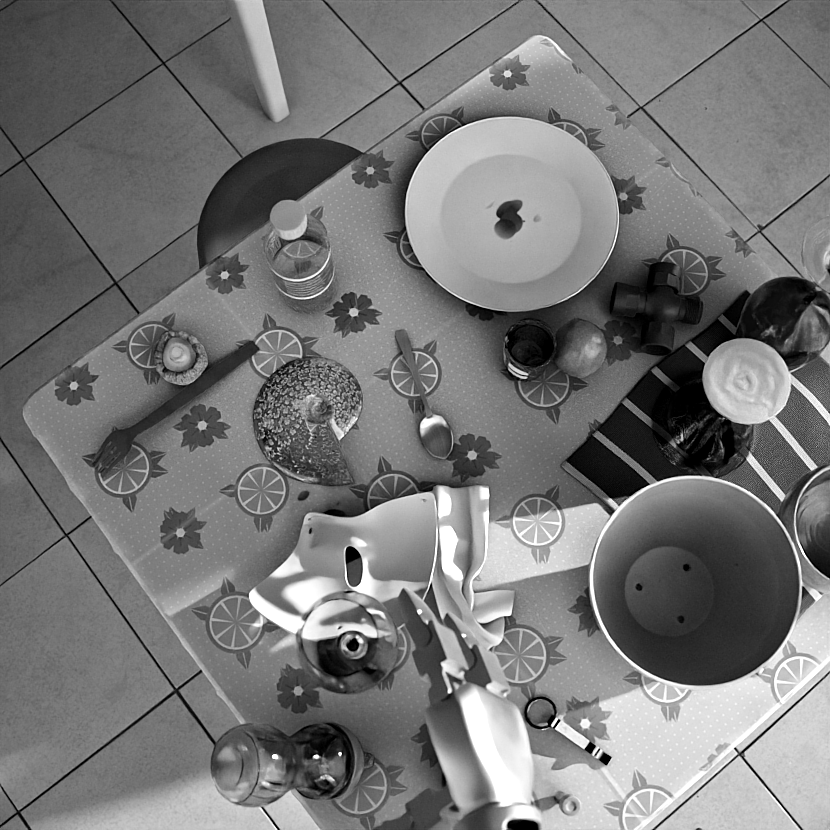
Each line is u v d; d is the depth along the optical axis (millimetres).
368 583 979
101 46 2017
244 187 1441
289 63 2001
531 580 1000
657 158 1113
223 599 998
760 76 1988
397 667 980
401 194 1104
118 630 1729
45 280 1891
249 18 1743
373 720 968
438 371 1054
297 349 1061
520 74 1141
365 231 1094
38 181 1942
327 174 1446
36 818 1650
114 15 2036
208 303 1075
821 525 994
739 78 1986
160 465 1032
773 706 967
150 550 1010
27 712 1694
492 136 1105
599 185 1087
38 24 2033
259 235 1094
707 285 1076
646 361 1055
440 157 1097
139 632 1728
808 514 994
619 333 1063
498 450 1033
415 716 969
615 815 944
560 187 1099
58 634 1728
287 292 1016
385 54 2004
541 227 1087
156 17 2033
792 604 883
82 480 1028
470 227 1088
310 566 989
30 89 1994
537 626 989
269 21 2027
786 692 970
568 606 993
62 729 1687
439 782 953
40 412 1047
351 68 1997
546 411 1043
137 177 1942
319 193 1106
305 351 1061
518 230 1085
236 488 1025
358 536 986
